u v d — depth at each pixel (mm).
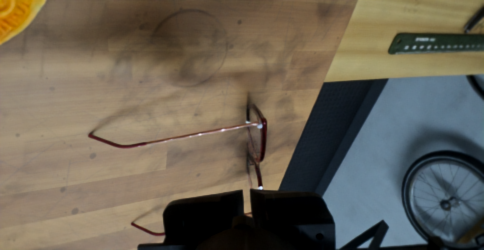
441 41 557
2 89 205
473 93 1378
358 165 2027
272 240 125
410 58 558
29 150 242
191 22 229
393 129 1772
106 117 250
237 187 386
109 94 239
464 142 1439
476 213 1422
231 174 364
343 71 509
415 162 1556
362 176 2009
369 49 501
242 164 360
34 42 196
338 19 281
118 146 242
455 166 1489
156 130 278
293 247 129
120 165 288
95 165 276
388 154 1821
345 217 2187
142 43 224
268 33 261
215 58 255
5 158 238
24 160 245
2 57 193
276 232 141
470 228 1452
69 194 286
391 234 1866
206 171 342
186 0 217
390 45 514
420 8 488
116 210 324
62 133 244
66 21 196
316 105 1782
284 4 250
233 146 334
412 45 531
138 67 234
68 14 194
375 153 1900
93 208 309
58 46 203
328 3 266
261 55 272
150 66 237
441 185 1562
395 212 1824
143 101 254
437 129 1549
